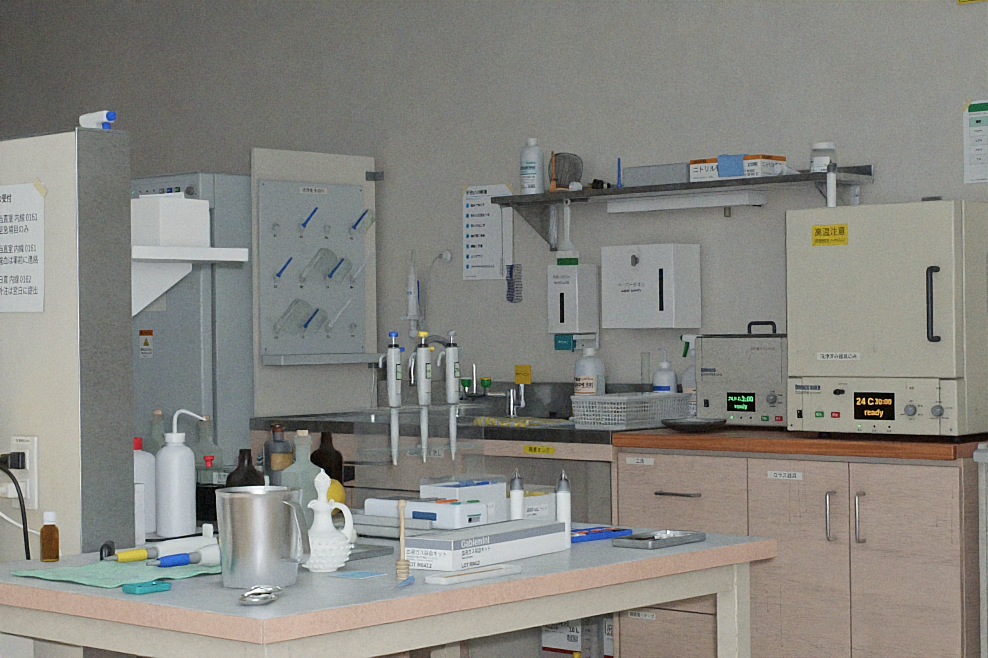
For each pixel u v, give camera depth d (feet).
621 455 16.494
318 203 20.267
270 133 22.199
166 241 10.670
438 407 20.320
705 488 15.899
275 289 19.813
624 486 16.474
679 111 18.243
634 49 18.602
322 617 7.841
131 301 10.267
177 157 23.353
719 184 17.034
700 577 9.968
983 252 14.705
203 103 23.012
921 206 14.562
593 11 18.943
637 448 16.455
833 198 15.520
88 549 10.047
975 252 14.612
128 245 10.256
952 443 14.448
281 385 19.913
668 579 9.766
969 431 14.516
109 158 10.170
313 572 9.051
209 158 22.944
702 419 16.715
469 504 10.195
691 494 15.865
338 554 9.029
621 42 18.709
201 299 19.571
